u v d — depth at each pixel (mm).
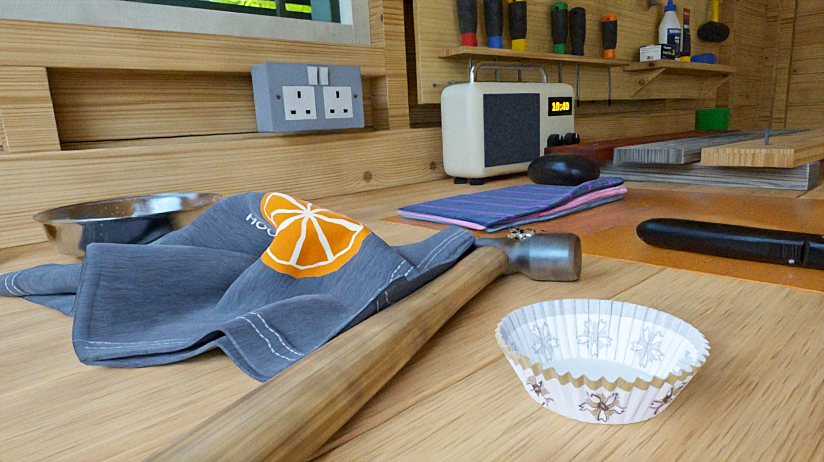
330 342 194
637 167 758
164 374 227
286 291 289
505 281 331
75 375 231
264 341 231
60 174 534
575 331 225
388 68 835
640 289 304
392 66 840
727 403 183
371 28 840
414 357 231
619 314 221
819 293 283
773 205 529
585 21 1095
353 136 776
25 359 250
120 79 620
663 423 174
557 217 524
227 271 306
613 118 1309
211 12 670
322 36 784
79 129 598
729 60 1912
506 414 183
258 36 717
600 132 1273
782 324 246
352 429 179
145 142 647
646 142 835
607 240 420
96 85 604
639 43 1368
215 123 702
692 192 635
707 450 159
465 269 285
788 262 325
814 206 513
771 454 155
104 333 253
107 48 569
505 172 834
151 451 172
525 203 538
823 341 227
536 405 188
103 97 610
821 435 163
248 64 678
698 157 690
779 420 172
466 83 792
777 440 162
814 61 2245
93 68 564
